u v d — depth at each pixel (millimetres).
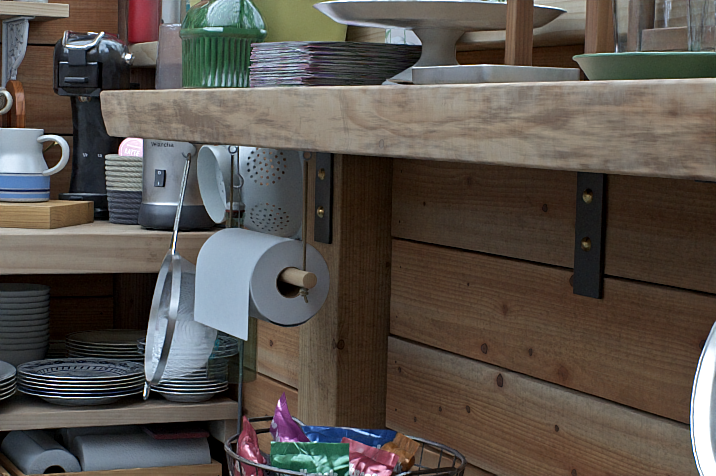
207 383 2929
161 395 2958
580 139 1243
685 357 1735
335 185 2380
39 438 2941
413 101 1519
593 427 1900
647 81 1158
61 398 2833
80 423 2818
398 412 2381
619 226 1849
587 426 1912
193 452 2947
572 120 1251
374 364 2408
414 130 1519
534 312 2024
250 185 2619
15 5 3152
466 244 2186
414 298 2334
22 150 2949
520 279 2056
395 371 2390
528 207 2035
